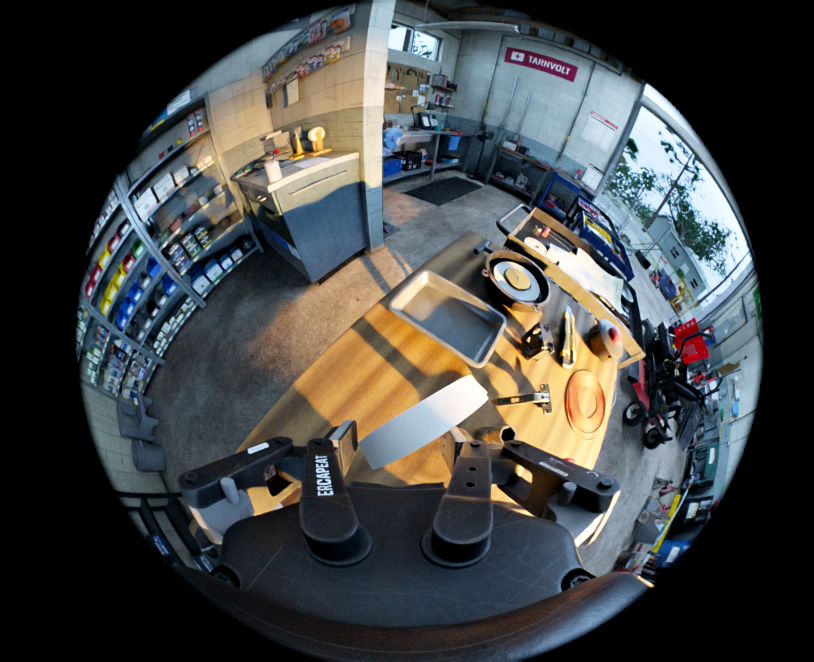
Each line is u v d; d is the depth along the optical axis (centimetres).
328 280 144.7
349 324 129.2
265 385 102.9
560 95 78.0
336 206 102.8
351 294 140.4
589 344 39.0
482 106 172.0
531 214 70.4
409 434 9.3
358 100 49.1
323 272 133.9
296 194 74.7
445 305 38.4
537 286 41.5
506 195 272.3
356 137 72.8
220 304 124.7
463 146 266.2
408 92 136.1
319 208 93.8
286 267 148.6
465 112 197.8
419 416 9.7
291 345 117.7
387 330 35.2
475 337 35.9
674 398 77.8
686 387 54.1
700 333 40.8
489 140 214.1
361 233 139.5
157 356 74.7
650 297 230.3
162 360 82.1
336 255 133.8
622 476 84.6
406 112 171.6
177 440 61.5
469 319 37.5
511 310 40.3
